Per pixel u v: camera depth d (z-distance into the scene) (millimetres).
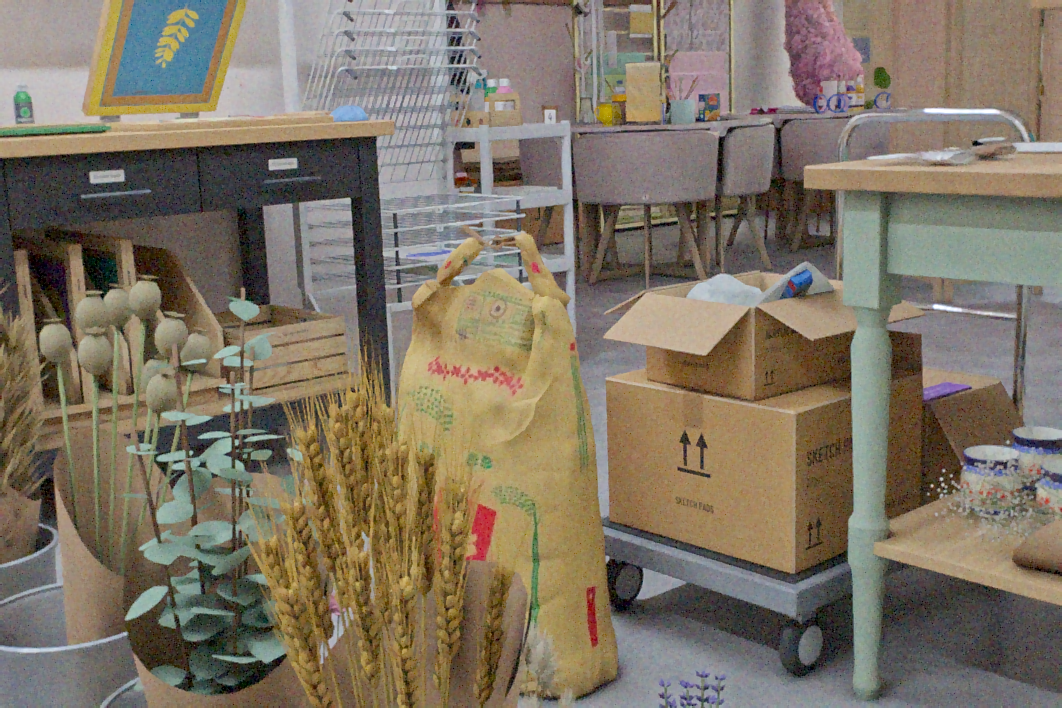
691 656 2179
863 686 1996
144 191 2870
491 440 2013
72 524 946
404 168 4170
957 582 2457
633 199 6026
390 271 4183
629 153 5968
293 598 546
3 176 2705
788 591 2011
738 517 2118
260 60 3790
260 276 3783
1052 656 2131
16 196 2730
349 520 566
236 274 3823
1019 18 5394
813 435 2044
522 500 1994
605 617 2092
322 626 579
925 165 1788
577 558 2024
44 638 979
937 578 2480
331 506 597
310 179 3141
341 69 3583
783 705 1996
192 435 3075
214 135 2968
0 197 2706
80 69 3448
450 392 2065
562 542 2005
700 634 2266
